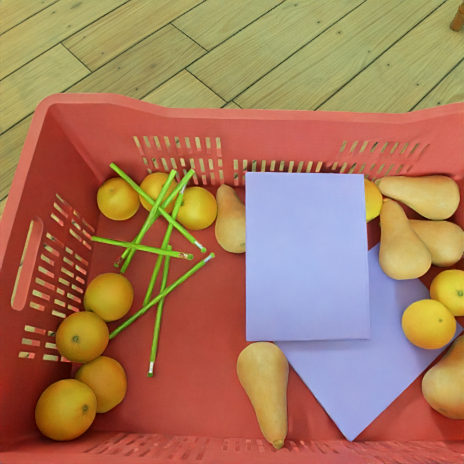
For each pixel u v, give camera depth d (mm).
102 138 481
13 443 347
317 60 724
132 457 330
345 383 462
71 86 705
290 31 757
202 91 694
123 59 730
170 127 456
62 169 456
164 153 510
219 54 732
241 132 462
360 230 497
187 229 568
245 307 521
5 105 689
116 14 785
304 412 467
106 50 741
